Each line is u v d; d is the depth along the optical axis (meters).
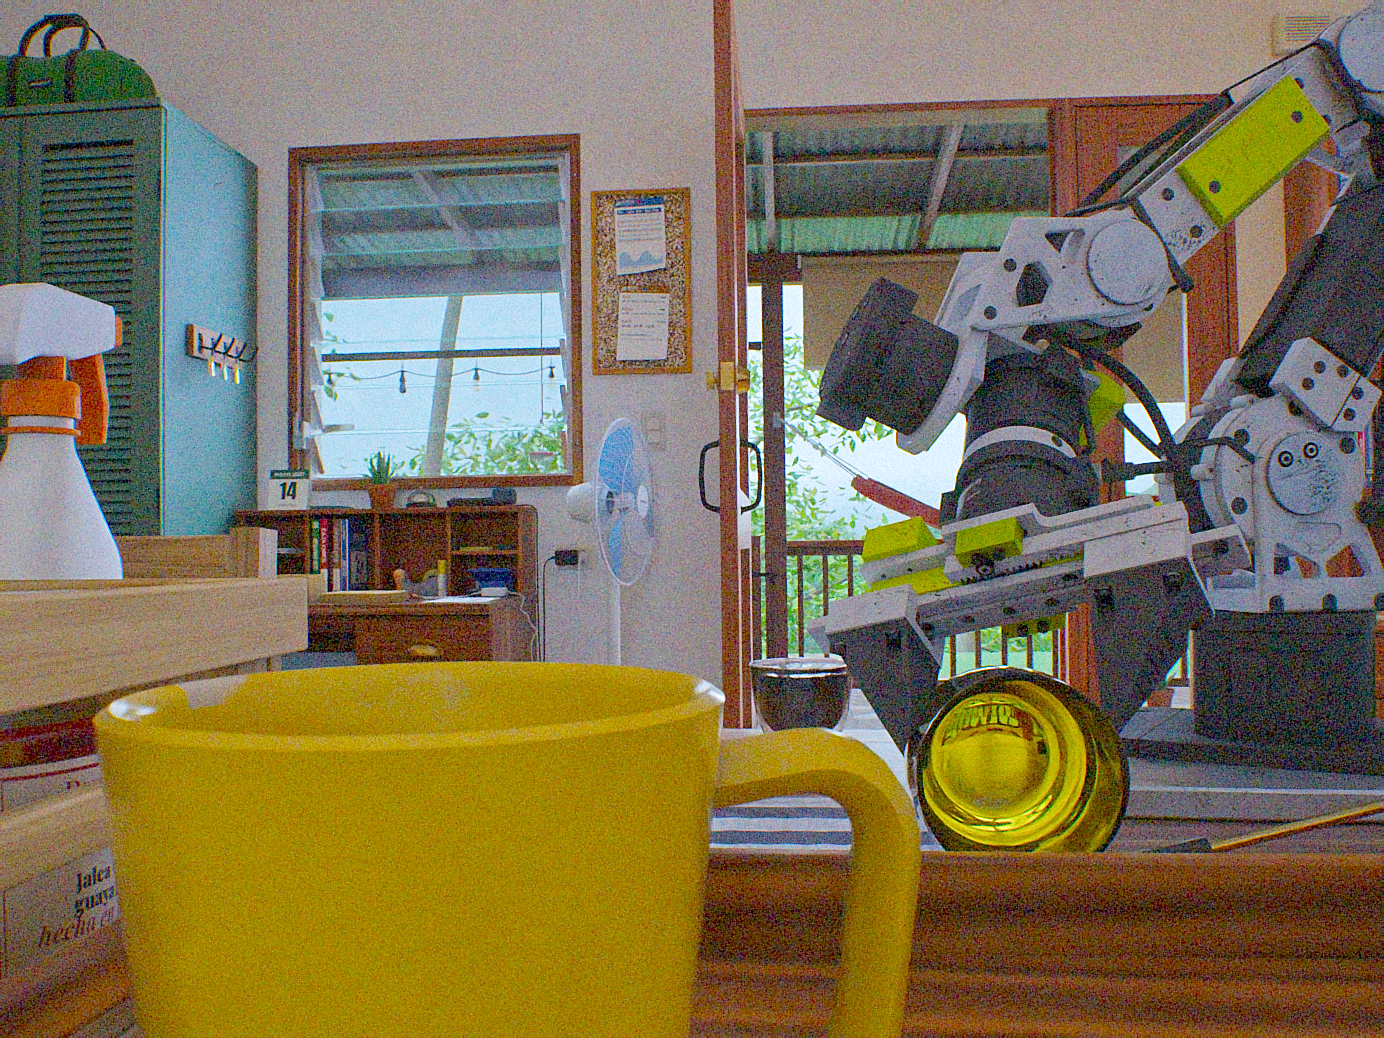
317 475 3.474
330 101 3.403
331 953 0.126
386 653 2.811
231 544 1.066
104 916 0.310
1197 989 0.312
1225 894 0.337
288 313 3.394
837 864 0.351
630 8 3.332
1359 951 0.333
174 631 0.310
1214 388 0.662
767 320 6.357
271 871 0.126
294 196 3.399
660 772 0.142
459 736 0.127
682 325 3.293
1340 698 0.580
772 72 3.295
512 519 3.316
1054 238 0.622
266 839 0.126
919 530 0.569
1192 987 0.314
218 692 0.182
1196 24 3.198
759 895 0.354
